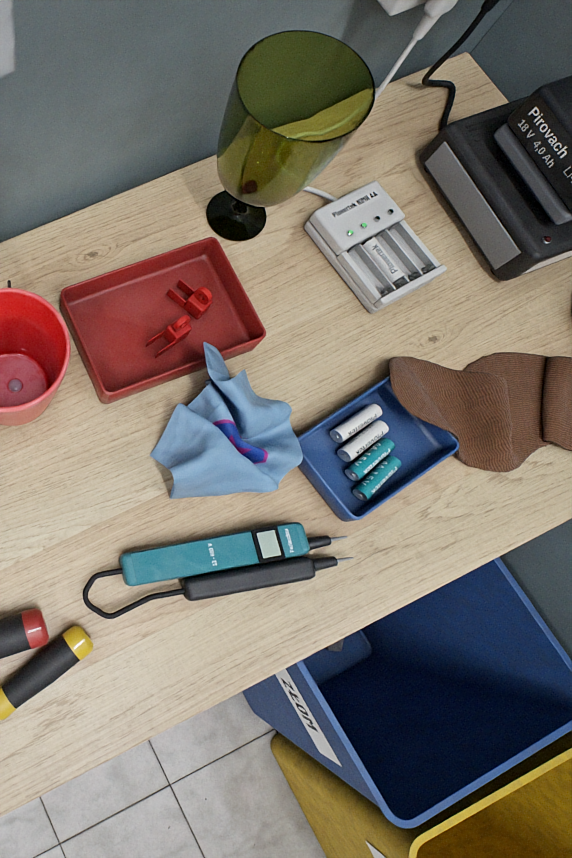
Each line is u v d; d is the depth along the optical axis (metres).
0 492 0.475
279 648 0.443
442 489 0.474
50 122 0.444
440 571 0.458
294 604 0.452
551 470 0.478
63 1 0.354
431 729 0.913
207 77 0.476
